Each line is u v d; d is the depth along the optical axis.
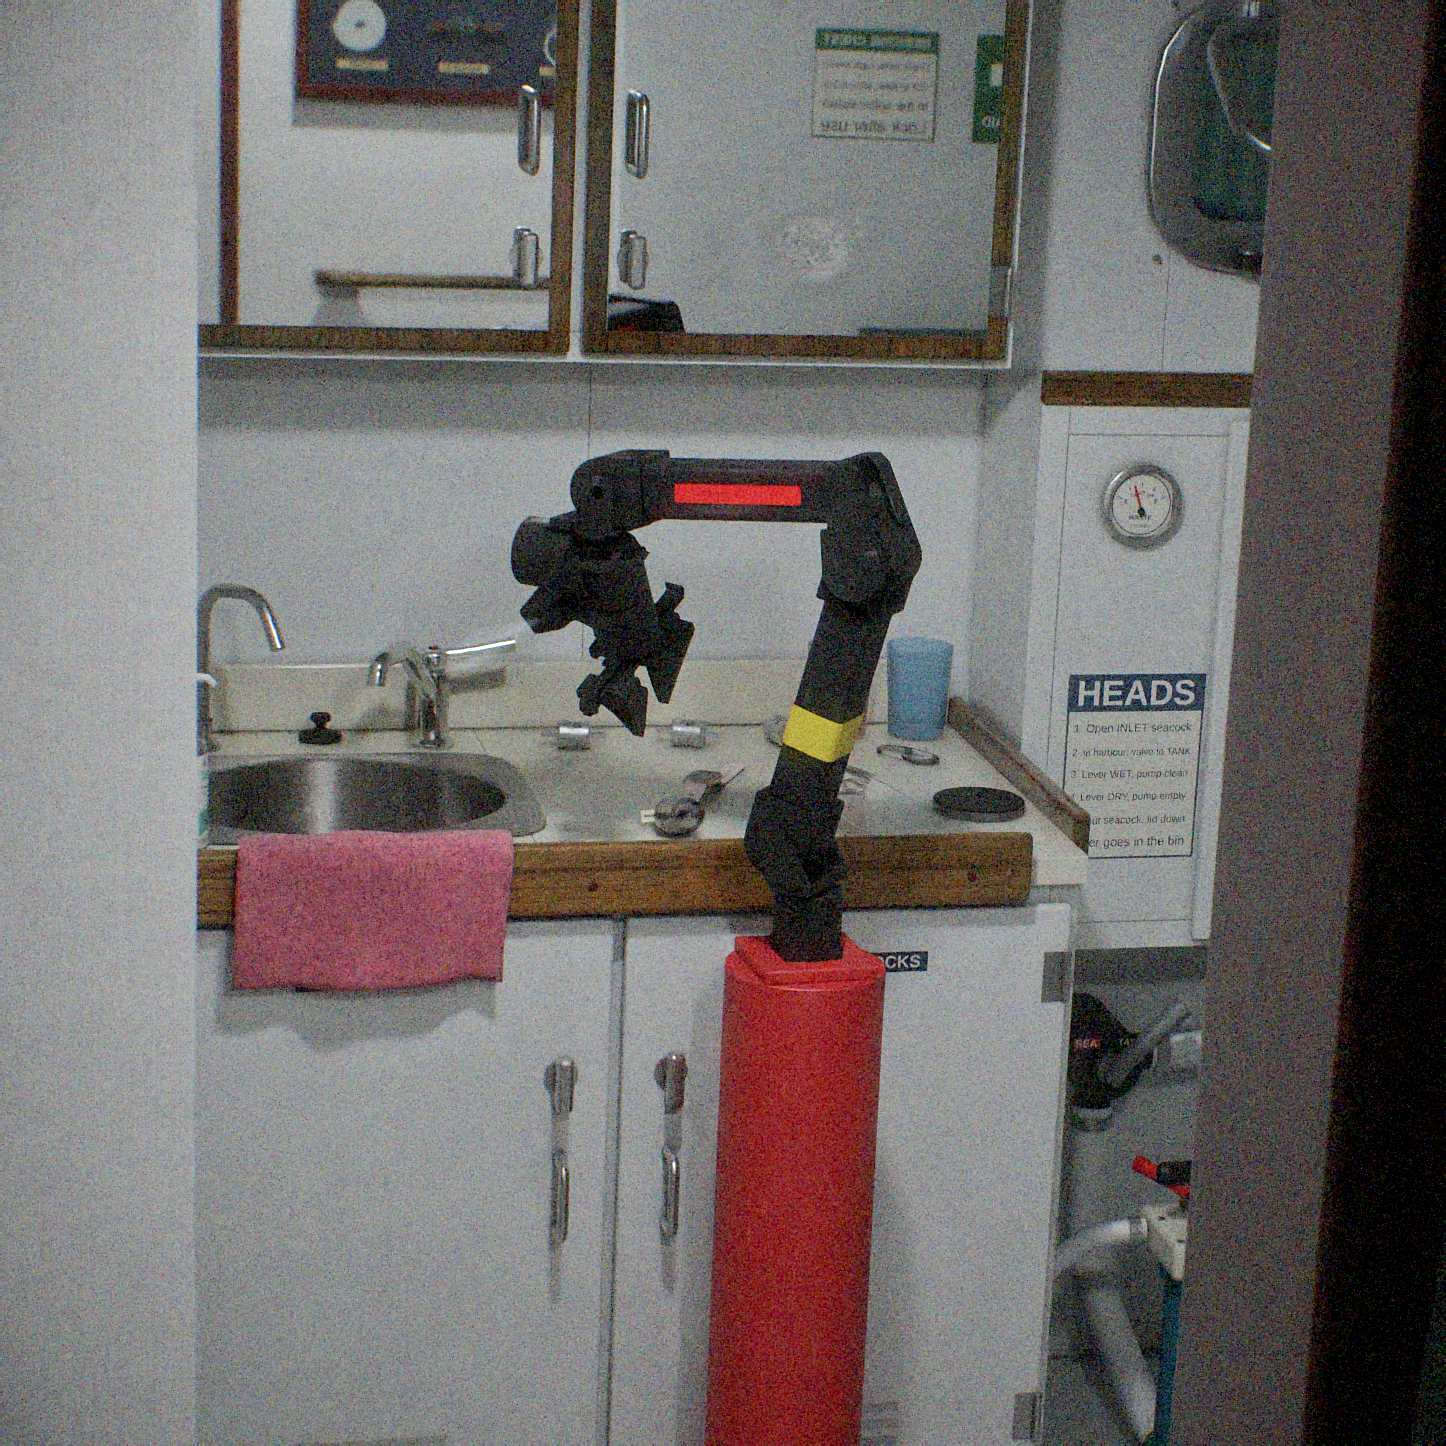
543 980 3.233
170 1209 1.592
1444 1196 0.540
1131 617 3.637
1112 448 3.583
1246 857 0.567
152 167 1.472
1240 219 6.948
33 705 1.516
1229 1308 0.577
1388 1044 0.531
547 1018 3.244
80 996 1.555
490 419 3.611
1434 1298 0.492
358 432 3.578
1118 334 3.770
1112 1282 3.907
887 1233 3.397
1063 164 3.704
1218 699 3.667
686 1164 3.321
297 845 3.119
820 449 3.714
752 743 3.685
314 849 3.120
